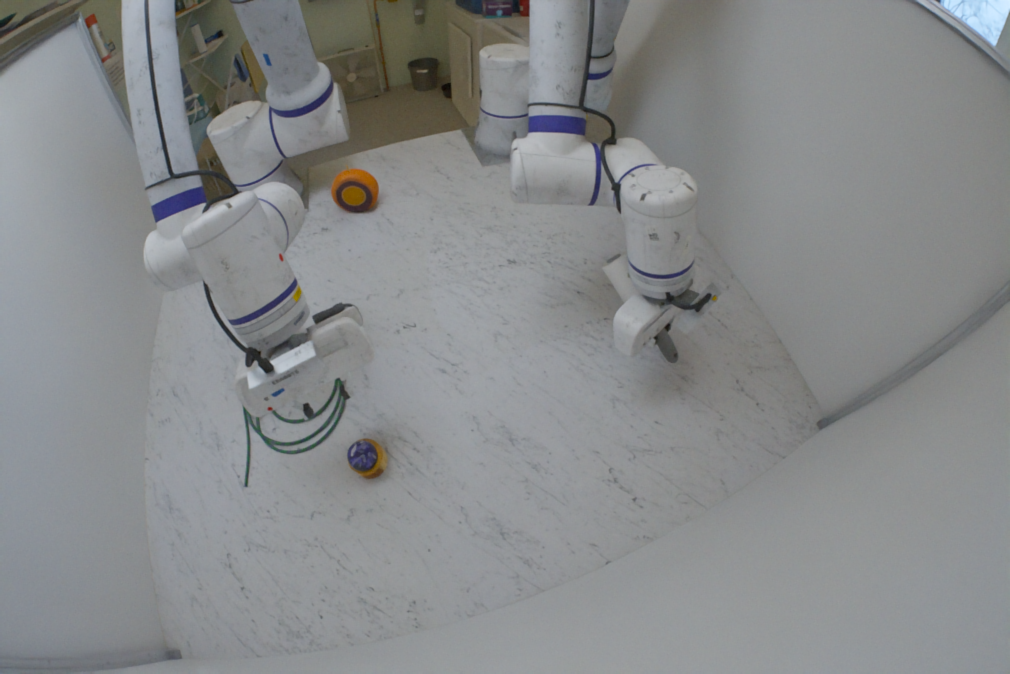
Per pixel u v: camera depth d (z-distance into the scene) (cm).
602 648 20.3
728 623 15.2
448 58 306.8
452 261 81.7
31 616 14.6
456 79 241.6
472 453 61.4
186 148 36.9
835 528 17.7
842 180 46.6
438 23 271.7
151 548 47.6
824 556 15.3
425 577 51.2
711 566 26.8
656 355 71.1
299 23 49.1
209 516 52.7
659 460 60.9
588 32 39.4
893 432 25.7
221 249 31.7
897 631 5.7
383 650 38.3
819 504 24.3
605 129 113.1
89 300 48.4
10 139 21.6
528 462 60.8
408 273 79.9
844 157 44.3
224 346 70.2
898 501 13.8
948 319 32.7
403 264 81.2
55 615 19.1
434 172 98.3
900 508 13.0
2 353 24.3
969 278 27.3
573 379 68.4
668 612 21.6
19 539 19.0
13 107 19.8
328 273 79.9
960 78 16.6
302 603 47.4
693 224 43.1
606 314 75.6
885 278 43.9
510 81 82.6
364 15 241.4
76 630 21.5
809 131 49.0
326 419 63.4
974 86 14.9
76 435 38.7
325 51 256.2
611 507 57.0
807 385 67.9
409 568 51.8
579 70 43.8
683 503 57.0
